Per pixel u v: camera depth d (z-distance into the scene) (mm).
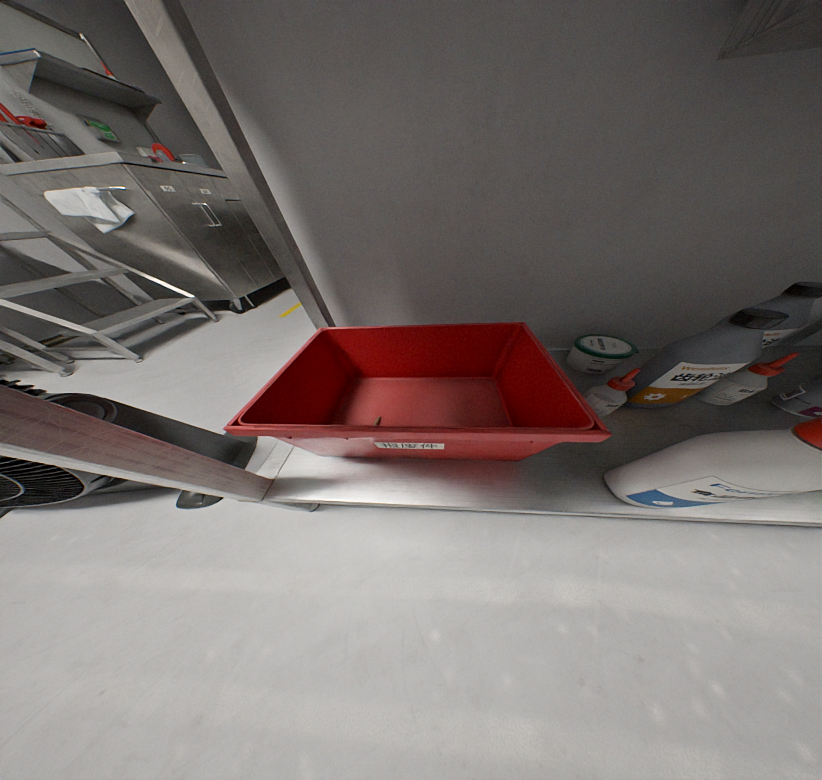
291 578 385
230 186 1372
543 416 299
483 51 254
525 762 246
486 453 303
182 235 1122
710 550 380
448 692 285
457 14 237
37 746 272
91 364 1064
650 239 400
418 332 423
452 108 289
